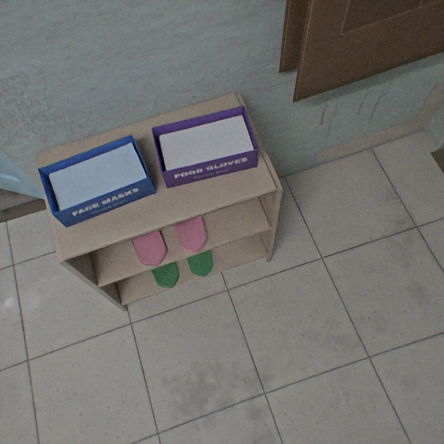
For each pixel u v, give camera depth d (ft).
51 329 4.433
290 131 4.101
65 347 4.357
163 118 3.250
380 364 4.120
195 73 3.028
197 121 2.999
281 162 4.592
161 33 2.647
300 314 4.329
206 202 2.971
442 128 4.703
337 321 4.284
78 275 3.217
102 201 2.843
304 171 4.918
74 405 4.155
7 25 2.317
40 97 2.790
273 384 4.108
